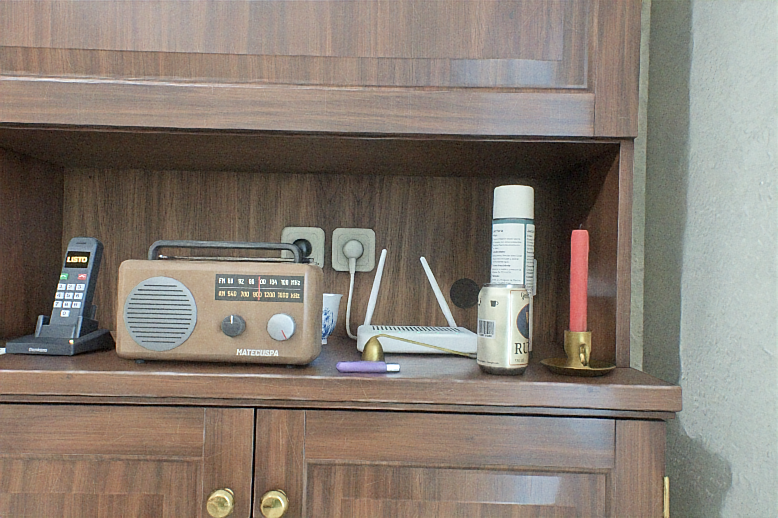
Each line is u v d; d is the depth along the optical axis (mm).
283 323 748
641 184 1179
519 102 833
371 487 731
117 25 844
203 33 842
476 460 726
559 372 771
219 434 731
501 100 834
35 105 843
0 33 846
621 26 833
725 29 908
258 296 765
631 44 832
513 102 833
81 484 736
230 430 731
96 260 920
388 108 836
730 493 864
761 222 802
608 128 831
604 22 833
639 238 1178
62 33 845
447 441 727
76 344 839
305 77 845
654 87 1152
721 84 913
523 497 727
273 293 764
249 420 731
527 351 761
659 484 722
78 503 733
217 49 842
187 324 767
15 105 843
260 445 730
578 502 726
